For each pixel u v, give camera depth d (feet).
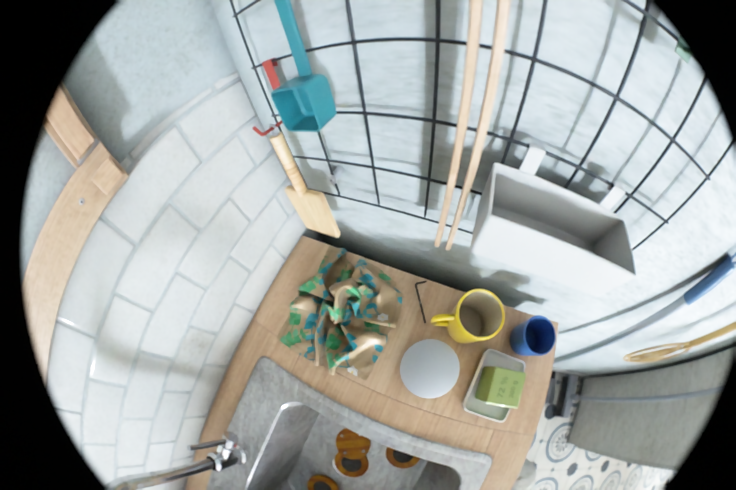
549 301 1.231
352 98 0.661
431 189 0.918
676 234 0.323
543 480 1.832
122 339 0.409
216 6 0.304
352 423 0.945
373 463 1.302
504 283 1.308
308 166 1.120
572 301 1.094
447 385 0.844
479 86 0.462
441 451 0.814
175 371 0.702
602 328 1.160
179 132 0.528
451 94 0.523
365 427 0.930
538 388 0.916
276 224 1.335
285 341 1.223
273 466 0.949
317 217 1.118
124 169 0.353
